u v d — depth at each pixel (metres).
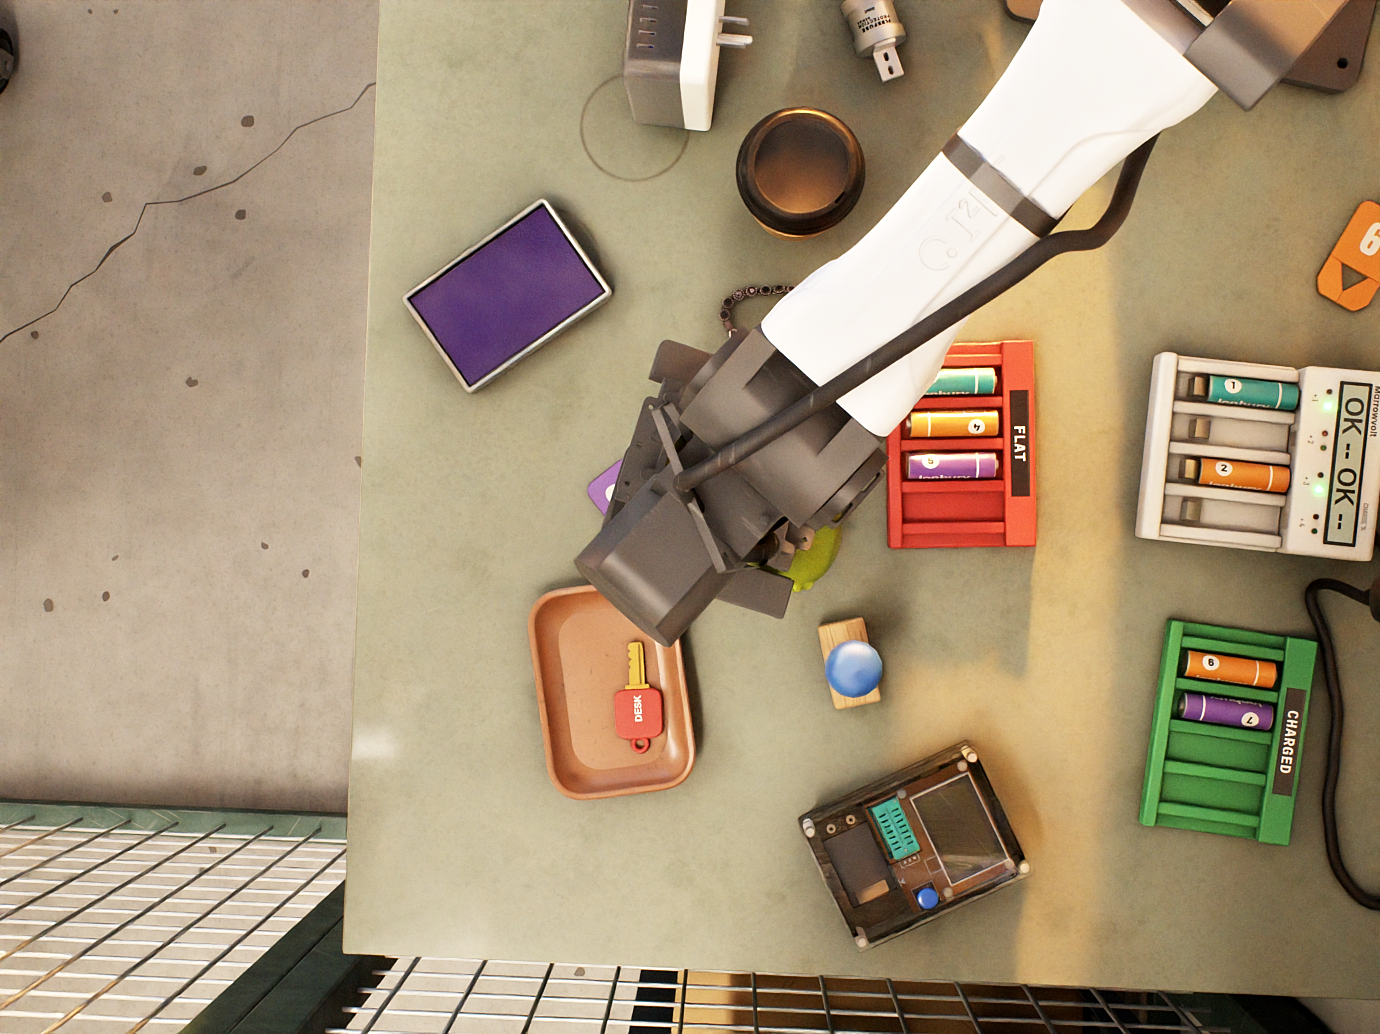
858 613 1.015
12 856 1.668
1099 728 1.010
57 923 1.396
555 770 1.005
